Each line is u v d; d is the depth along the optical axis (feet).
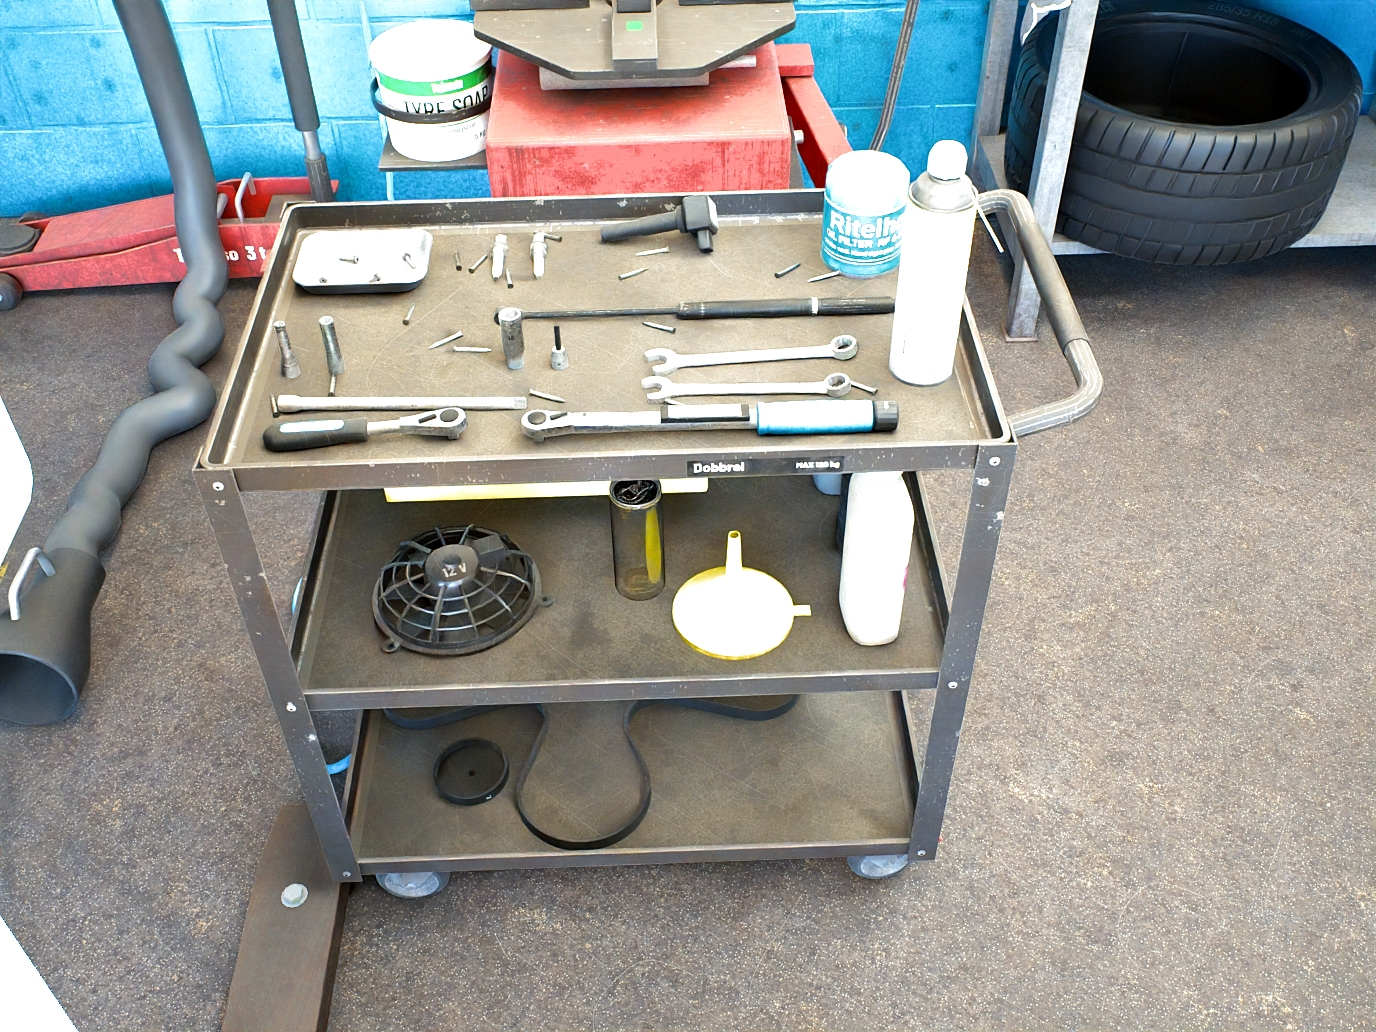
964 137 10.354
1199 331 9.278
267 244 9.505
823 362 4.745
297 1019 5.615
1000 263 9.915
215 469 4.200
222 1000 5.854
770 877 6.255
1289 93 9.459
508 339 4.645
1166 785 6.594
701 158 7.388
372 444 4.456
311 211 5.355
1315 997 5.799
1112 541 7.815
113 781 6.692
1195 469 8.256
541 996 5.848
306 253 5.177
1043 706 6.954
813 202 5.403
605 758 6.212
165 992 5.884
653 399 4.578
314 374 4.734
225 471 4.204
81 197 10.447
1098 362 9.041
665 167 7.418
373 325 4.941
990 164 9.651
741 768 6.162
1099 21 9.343
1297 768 6.656
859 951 5.981
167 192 10.442
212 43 9.672
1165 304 9.514
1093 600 7.483
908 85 10.056
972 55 9.914
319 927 5.919
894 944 6.003
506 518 5.775
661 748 6.248
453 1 9.517
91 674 7.192
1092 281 9.732
